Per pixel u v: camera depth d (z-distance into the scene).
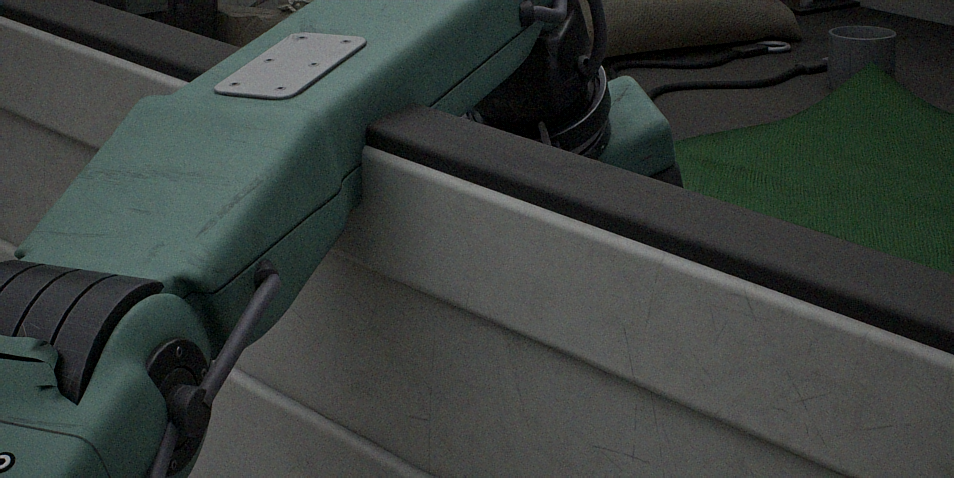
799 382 0.605
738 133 1.947
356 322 0.807
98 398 0.632
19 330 0.650
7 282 0.669
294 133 0.726
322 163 0.737
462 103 0.845
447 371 0.763
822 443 0.601
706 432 0.652
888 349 0.574
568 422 0.709
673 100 2.089
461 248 0.731
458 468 0.768
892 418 0.577
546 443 0.721
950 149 1.875
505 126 0.977
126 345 0.646
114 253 0.691
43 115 0.991
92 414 0.628
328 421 0.832
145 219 0.702
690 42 2.287
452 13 0.833
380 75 0.781
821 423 0.600
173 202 0.707
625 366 0.669
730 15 2.275
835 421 0.595
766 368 0.615
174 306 0.668
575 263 0.680
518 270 0.706
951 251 1.584
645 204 0.670
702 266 0.634
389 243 0.767
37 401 0.634
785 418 0.612
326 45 0.801
